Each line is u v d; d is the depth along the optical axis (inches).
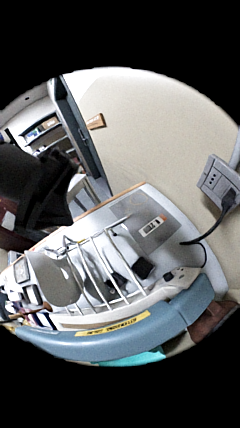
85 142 46.03
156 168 10.23
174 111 2.05
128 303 4.48
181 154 5.49
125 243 9.73
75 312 5.06
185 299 1.99
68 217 5.23
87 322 3.66
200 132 2.07
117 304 5.24
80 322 3.64
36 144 40.63
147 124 5.58
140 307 4.08
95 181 75.96
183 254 7.33
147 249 8.79
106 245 10.11
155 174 11.24
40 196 2.72
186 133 3.25
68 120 26.89
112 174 28.34
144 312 2.69
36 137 31.74
